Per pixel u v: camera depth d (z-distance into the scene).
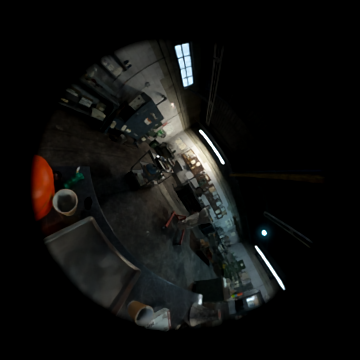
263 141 1.206
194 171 4.701
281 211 1.159
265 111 0.587
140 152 2.658
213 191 4.582
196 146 4.489
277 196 1.326
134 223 1.098
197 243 2.687
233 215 4.443
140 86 0.892
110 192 0.960
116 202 0.991
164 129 3.536
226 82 0.723
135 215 1.221
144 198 1.715
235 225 4.463
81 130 0.502
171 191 3.509
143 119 1.577
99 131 0.982
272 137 0.840
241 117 1.394
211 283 0.742
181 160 4.823
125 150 1.821
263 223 2.503
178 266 1.139
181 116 3.099
